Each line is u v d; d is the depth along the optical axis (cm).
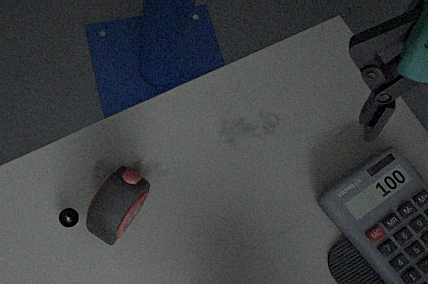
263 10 140.2
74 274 43.5
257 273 43.4
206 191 45.9
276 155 47.0
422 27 25.9
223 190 45.9
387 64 31.5
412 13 27.2
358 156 46.9
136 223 44.9
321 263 43.7
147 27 109.3
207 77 49.7
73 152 47.2
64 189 46.0
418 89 131.9
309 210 45.2
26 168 46.7
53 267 43.7
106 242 43.2
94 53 134.6
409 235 42.2
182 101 48.9
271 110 48.5
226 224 44.9
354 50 29.5
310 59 50.3
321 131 47.7
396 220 42.5
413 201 43.3
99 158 47.0
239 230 44.7
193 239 44.4
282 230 44.7
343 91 49.1
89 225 41.2
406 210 42.8
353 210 42.9
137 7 140.8
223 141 47.5
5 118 129.9
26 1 141.6
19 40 137.5
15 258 44.0
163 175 46.4
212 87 49.3
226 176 46.3
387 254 41.7
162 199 45.7
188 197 45.7
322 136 47.6
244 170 46.5
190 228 44.8
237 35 137.6
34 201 45.7
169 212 45.3
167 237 44.5
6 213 45.3
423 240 42.3
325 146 47.2
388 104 31.6
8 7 141.0
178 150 47.2
